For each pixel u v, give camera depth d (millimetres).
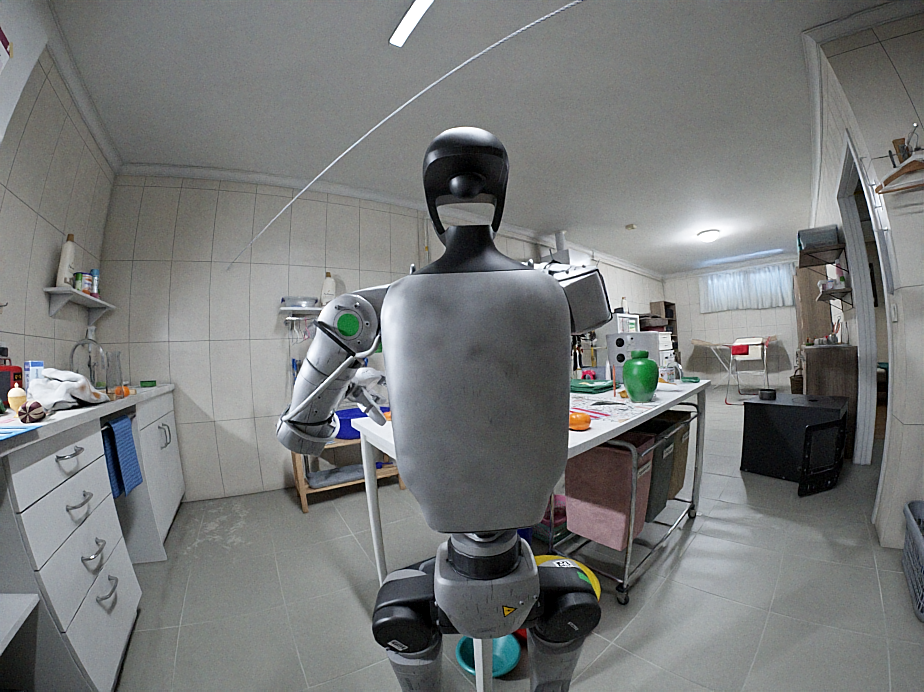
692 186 2604
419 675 363
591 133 1982
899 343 736
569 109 1744
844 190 1315
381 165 2353
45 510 402
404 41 1212
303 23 1008
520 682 693
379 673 739
